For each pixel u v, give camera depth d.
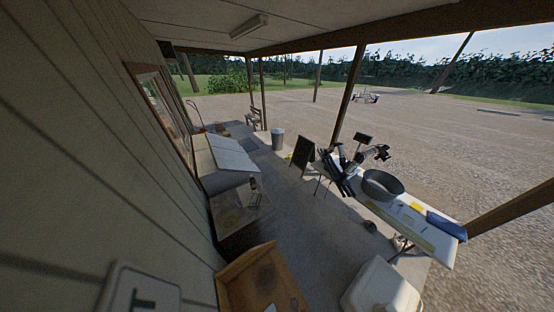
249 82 4.754
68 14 0.420
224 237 1.038
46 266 0.182
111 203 0.314
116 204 0.327
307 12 1.226
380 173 1.756
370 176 1.819
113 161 0.370
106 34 0.627
